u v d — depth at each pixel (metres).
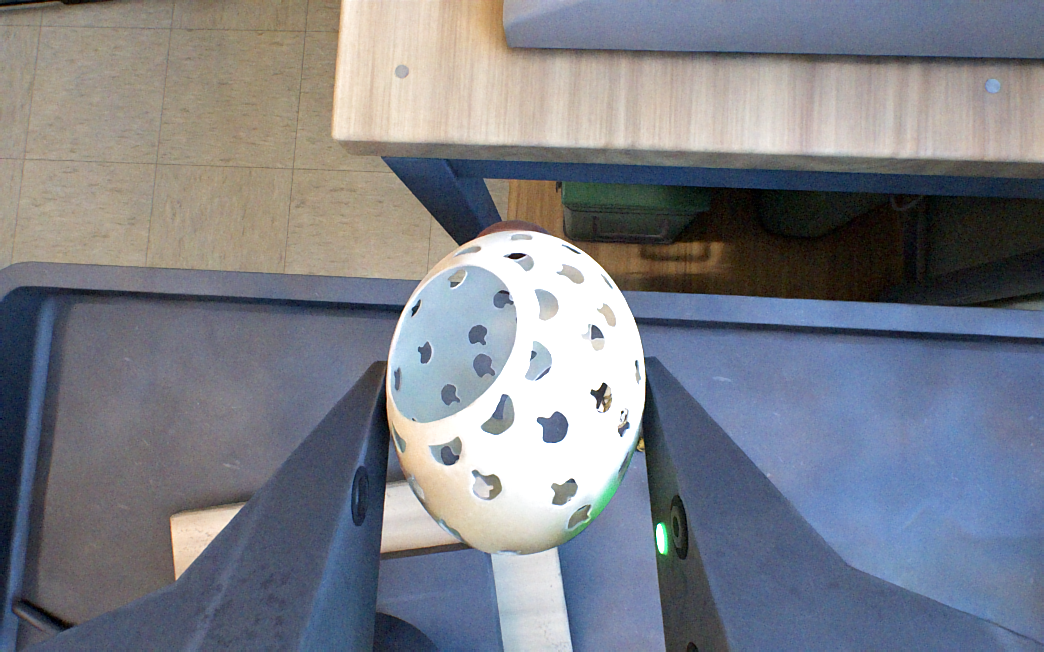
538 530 0.081
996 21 0.271
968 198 0.891
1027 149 0.305
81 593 0.339
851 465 0.317
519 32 0.302
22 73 1.292
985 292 0.716
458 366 0.120
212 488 0.338
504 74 0.326
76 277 0.322
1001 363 0.317
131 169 1.258
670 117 0.318
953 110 0.309
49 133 1.276
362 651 0.083
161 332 0.348
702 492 0.077
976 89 0.309
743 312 0.298
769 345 0.325
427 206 0.462
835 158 0.317
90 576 0.339
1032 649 0.060
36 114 1.282
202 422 0.342
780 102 0.315
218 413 0.342
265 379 0.341
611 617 0.319
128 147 1.262
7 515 0.336
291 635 0.062
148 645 0.061
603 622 0.319
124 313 0.350
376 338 0.339
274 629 0.062
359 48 0.332
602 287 0.091
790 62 0.316
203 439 0.341
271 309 0.343
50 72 1.288
